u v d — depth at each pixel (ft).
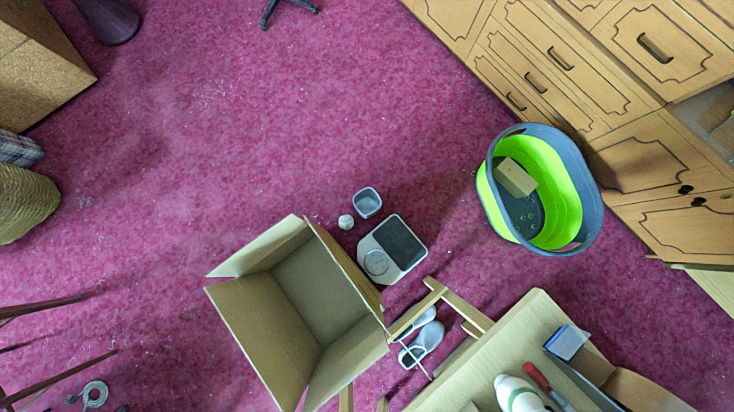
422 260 3.858
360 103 4.265
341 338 2.669
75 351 3.705
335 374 1.895
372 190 3.586
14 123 3.997
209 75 4.373
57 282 3.860
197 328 3.739
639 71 2.463
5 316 3.014
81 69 4.038
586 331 3.680
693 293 3.745
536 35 2.944
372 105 4.257
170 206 4.025
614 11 2.322
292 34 4.481
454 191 4.018
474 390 1.312
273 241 2.061
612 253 3.846
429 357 3.647
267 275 2.743
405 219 3.957
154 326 3.749
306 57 4.408
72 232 3.977
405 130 4.183
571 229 3.346
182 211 4.011
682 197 2.844
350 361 1.920
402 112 4.232
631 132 2.823
